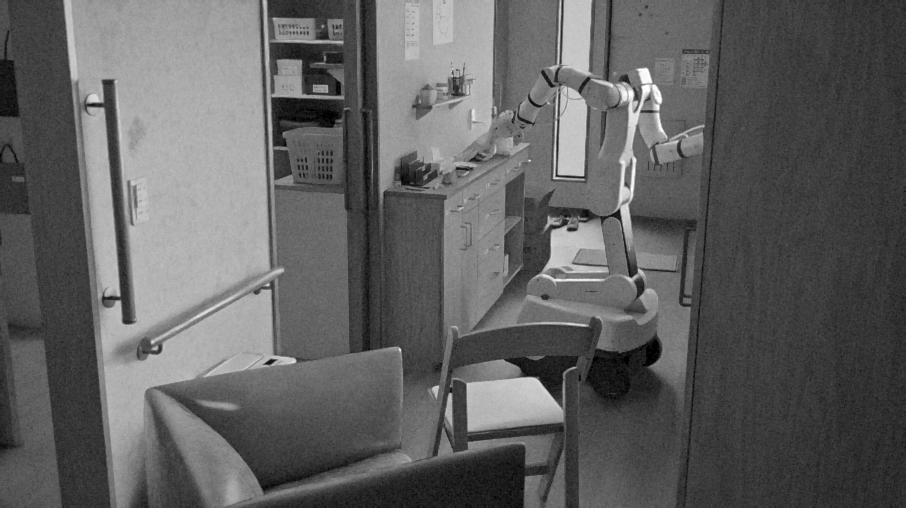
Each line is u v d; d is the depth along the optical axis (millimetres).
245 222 2971
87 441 2352
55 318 2288
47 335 2308
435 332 4271
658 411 3916
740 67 1787
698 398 1966
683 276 2350
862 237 1797
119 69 2296
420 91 4486
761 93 1787
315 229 4297
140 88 2385
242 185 2934
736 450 1970
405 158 4332
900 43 1699
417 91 4518
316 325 4416
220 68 2752
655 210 7694
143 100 2401
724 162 1837
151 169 2458
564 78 3839
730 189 1846
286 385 2354
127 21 2312
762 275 1868
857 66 1728
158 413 2127
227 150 2828
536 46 7579
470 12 5318
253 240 3032
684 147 3985
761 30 1761
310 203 4272
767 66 1773
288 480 2332
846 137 1763
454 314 4416
